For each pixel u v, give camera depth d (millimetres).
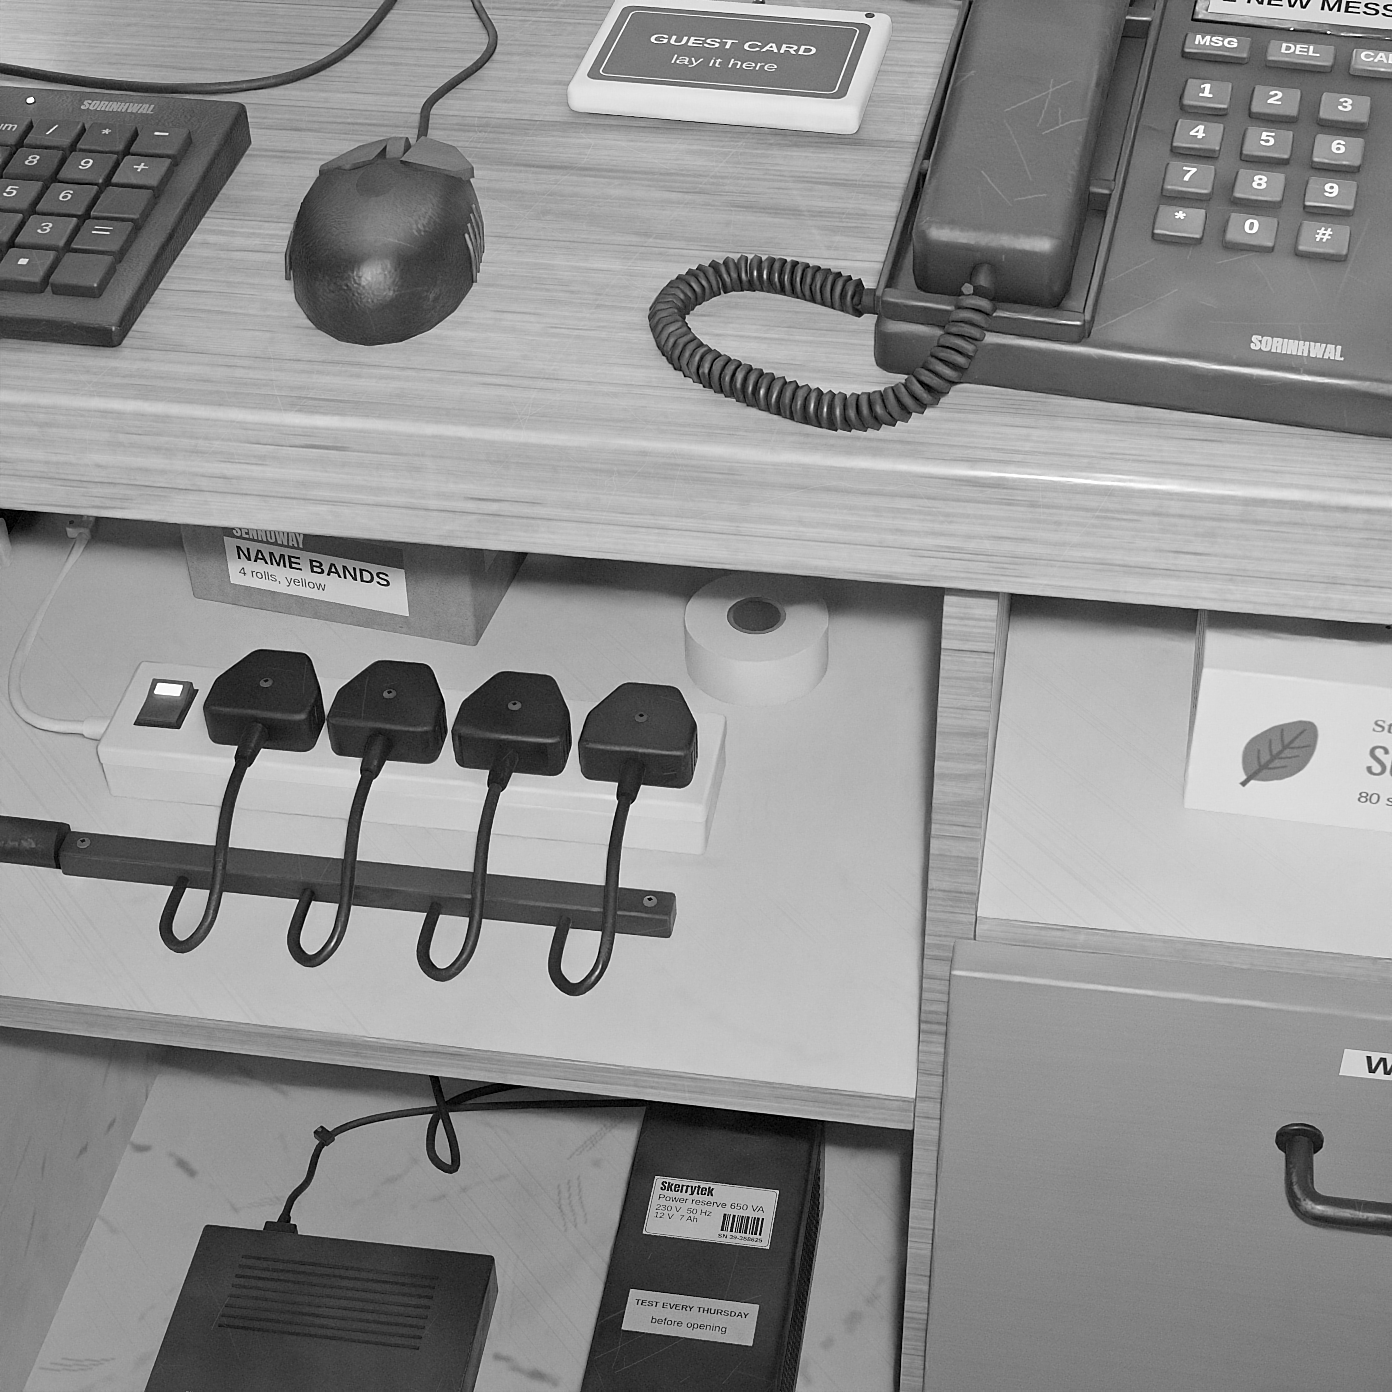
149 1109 1629
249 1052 1031
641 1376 1301
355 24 939
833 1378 1462
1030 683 1010
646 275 797
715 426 732
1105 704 999
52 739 1157
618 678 1181
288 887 1068
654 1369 1304
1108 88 746
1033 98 730
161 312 787
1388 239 734
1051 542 725
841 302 760
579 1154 1593
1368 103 763
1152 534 717
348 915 1038
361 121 880
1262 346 713
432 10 946
